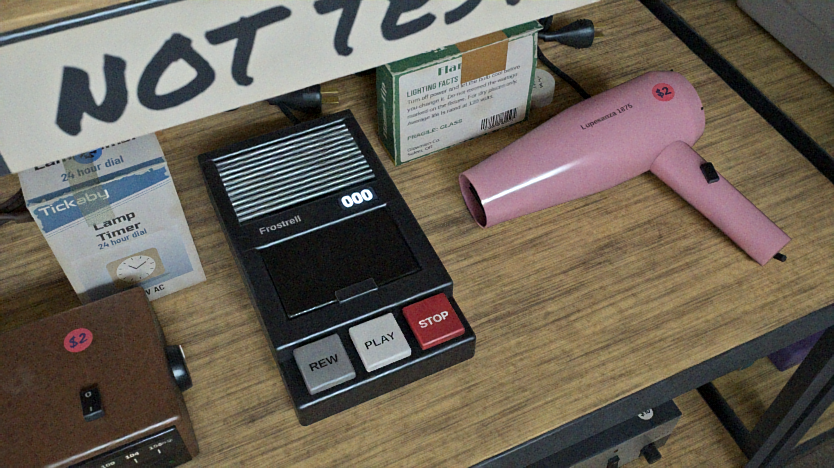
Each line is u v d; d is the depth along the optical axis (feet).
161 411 1.702
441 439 1.893
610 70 2.728
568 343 2.057
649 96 2.234
